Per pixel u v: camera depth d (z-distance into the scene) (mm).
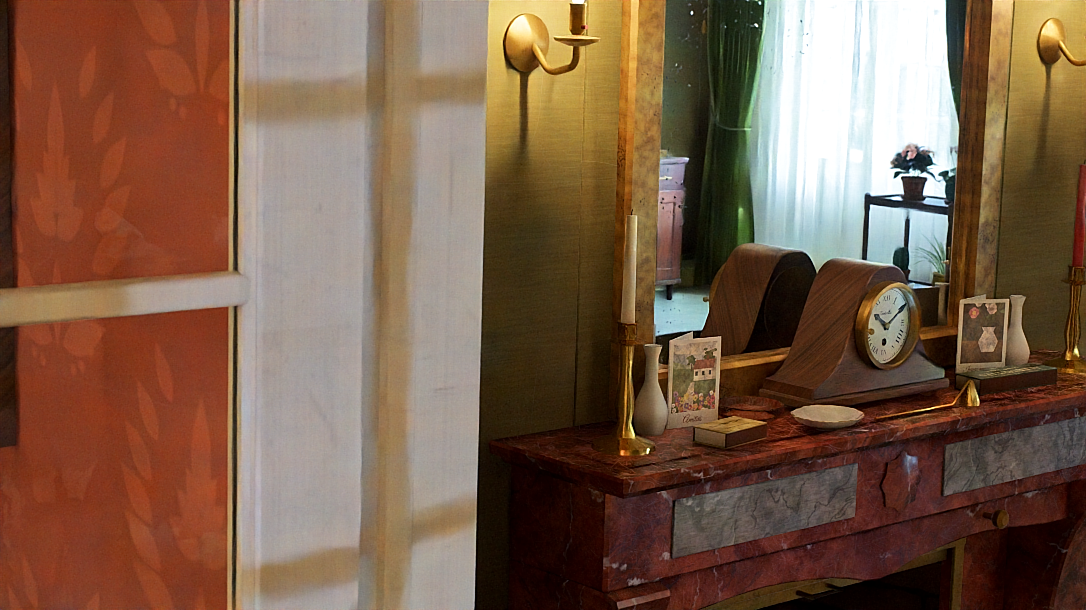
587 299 3413
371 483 1728
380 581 1741
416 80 1685
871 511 3605
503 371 3315
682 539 3293
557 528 3273
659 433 3384
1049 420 3920
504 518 3361
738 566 3450
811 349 3626
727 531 3360
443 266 1746
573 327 3401
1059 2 4148
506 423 3334
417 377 1744
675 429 3431
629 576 3232
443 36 1712
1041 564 4132
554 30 3284
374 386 1716
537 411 3375
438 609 1796
